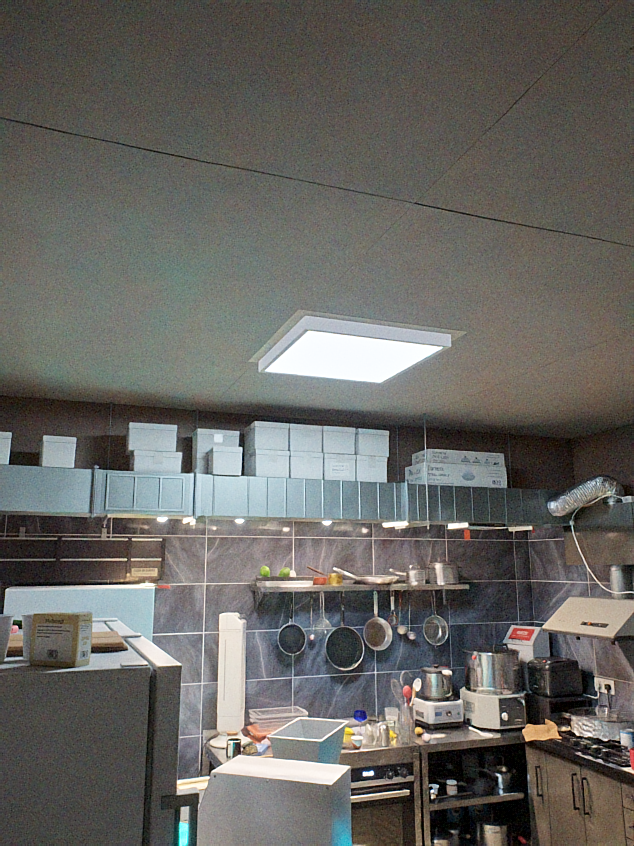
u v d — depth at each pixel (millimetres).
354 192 1722
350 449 4025
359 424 4477
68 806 1380
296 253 2055
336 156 1571
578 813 3955
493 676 4618
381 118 1439
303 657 4625
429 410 4129
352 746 4143
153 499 3571
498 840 4315
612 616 4016
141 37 1222
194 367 3229
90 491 3471
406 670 4867
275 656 4560
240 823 2418
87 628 1516
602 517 4275
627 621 3901
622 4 1156
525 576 5355
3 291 2339
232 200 1758
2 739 1361
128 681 1460
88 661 1513
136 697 1459
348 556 4871
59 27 1201
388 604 4910
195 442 3893
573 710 4358
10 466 3320
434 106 1403
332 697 4644
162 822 1434
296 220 1859
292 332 2688
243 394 3735
